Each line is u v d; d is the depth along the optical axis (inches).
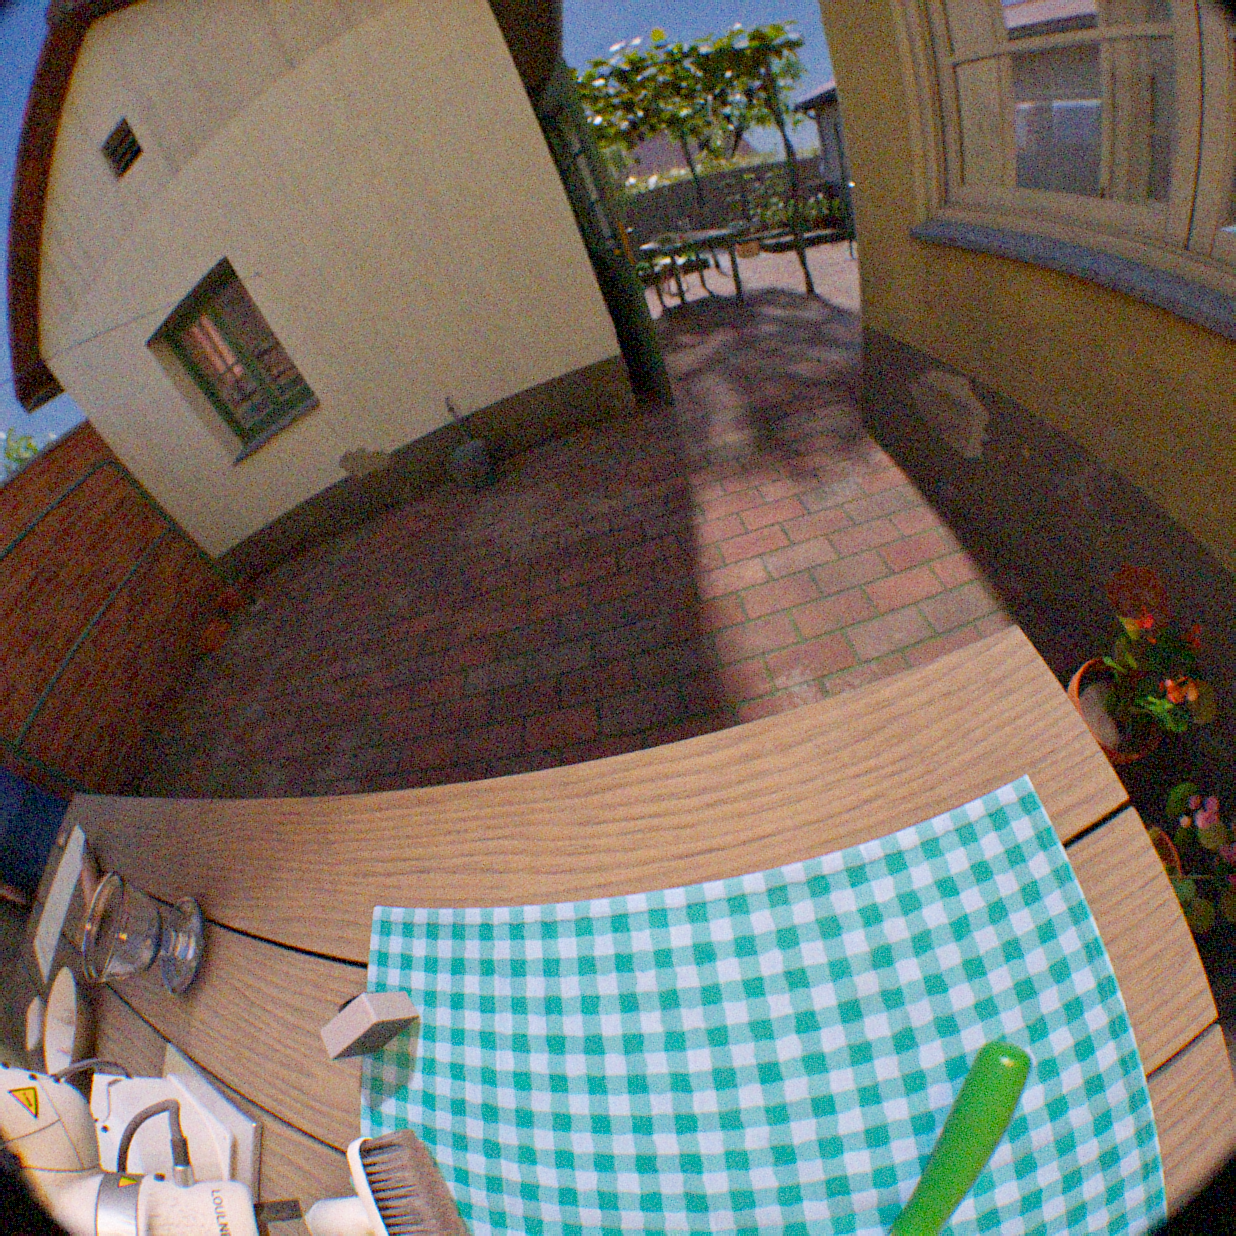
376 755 53.52
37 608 51.57
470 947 8.00
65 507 61.88
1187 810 15.26
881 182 34.73
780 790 8.68
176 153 36.70
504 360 87.38
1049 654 31.85
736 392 91.49
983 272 28.34
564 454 96.25
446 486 108.32
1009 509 38.00
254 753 62.25
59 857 14.51
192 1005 7.07
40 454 53.40
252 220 53.39
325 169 50.99
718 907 7.36
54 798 38.73
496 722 51.42
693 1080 4.97
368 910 9.19
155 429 78.47
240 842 11.93
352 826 11.34
